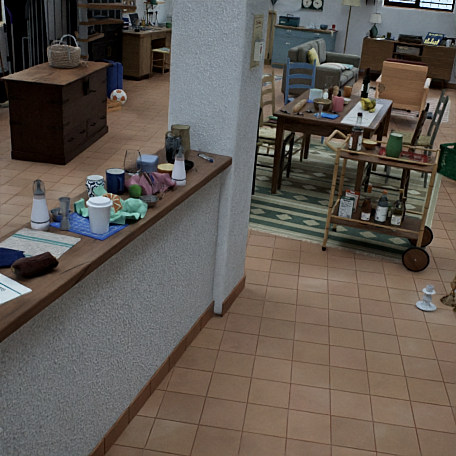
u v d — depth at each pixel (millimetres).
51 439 2170
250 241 4719
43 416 2087
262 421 2883
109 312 2402
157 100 8961
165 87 9876
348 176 6381
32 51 8372
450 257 4741
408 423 2951
